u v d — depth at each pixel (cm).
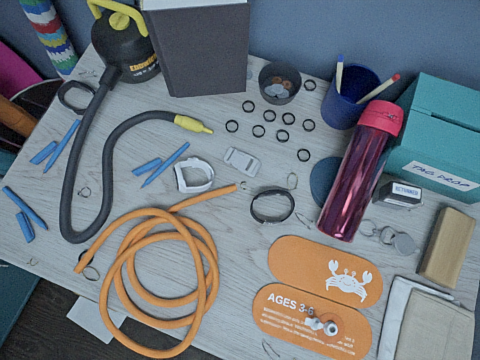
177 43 49.6
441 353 50.2
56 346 132.4
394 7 47.4
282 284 54.1
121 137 61.9
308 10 53.8
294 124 63.0
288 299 53.4
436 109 49.9
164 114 61.2
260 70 66.5
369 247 56.4
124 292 53.1
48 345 132.5
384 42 53.7
